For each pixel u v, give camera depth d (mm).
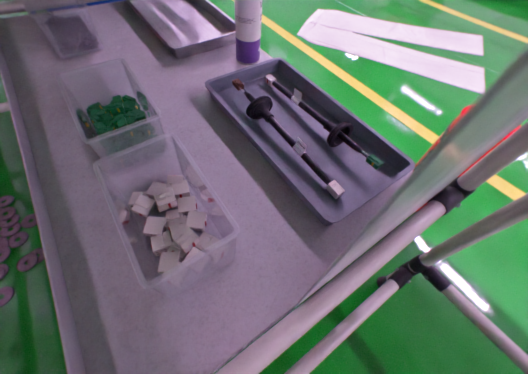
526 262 827
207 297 352
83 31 707
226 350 318
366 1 2002
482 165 396
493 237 872
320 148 519
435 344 683
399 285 610
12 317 678
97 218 412
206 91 614
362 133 528
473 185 420
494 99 80
